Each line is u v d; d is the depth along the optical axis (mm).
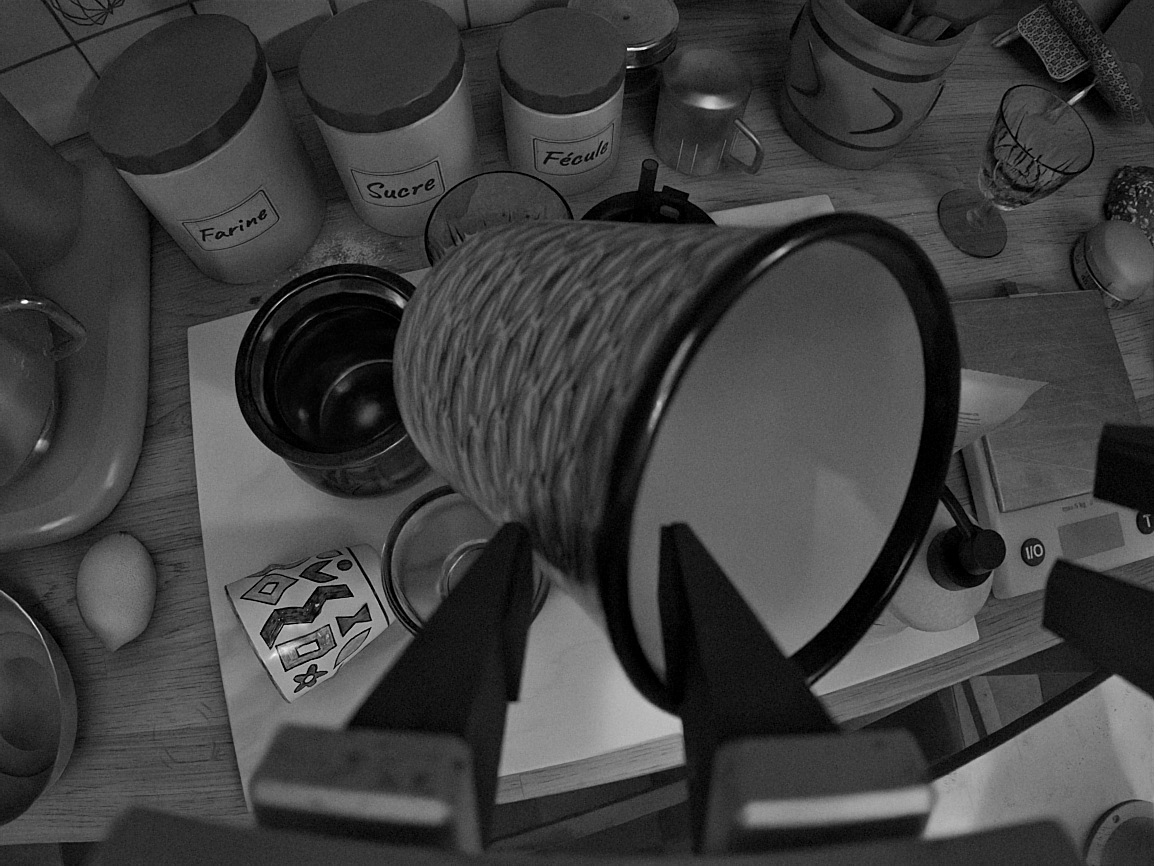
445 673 93
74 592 505
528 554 134
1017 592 472
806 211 566
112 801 459
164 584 508
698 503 195
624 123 616
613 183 598
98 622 452
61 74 551
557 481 124
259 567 491
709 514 191
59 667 432
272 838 58
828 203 569
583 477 116
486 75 633
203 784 466
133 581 464
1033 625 492
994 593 489
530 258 158
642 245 137
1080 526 482
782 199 594
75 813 455
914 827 64
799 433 182
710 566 122
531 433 132
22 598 502
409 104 445
